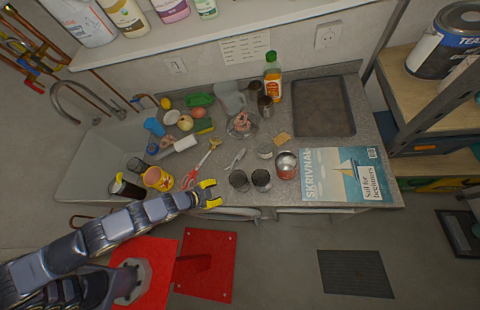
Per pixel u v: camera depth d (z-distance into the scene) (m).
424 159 0.900
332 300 1.174
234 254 1.421
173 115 0.984
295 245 1.357
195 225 1.614
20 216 0.904
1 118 0.864
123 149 1.419
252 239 1.449
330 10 0.410
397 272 1.158
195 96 0.898
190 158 0.839
